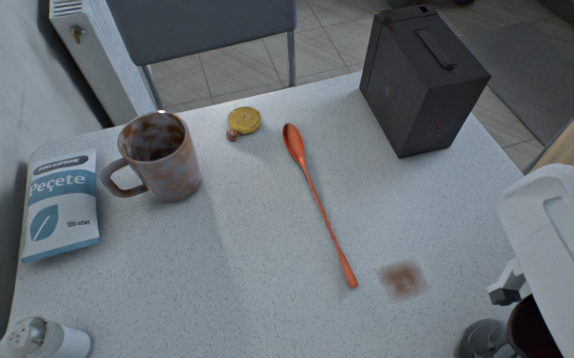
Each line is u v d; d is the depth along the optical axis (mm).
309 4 2061
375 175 501
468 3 1985
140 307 404
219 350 379
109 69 860
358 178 498
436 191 485
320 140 537
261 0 769
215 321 395
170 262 433
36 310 403
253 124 539
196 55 1818
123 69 970
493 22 1946
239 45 1861
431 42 448
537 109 1578
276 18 809
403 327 390
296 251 439
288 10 806
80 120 834
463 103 446
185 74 1739
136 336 387
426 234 450
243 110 554
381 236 449
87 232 428
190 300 407
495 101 1617
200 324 393
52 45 791
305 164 512
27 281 421
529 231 283
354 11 2018
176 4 715
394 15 485
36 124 620
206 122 559
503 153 520
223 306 403
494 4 2040
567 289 250
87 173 469
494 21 1951
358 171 505
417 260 432
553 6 1972
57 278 423
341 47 1844
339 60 1788
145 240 449
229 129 551
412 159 516
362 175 501
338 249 432
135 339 385
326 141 536
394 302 405
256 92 1668
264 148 530
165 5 710
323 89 599
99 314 400
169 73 1743
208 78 1722
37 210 429
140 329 391
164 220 464
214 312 400
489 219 461
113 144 536
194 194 486
